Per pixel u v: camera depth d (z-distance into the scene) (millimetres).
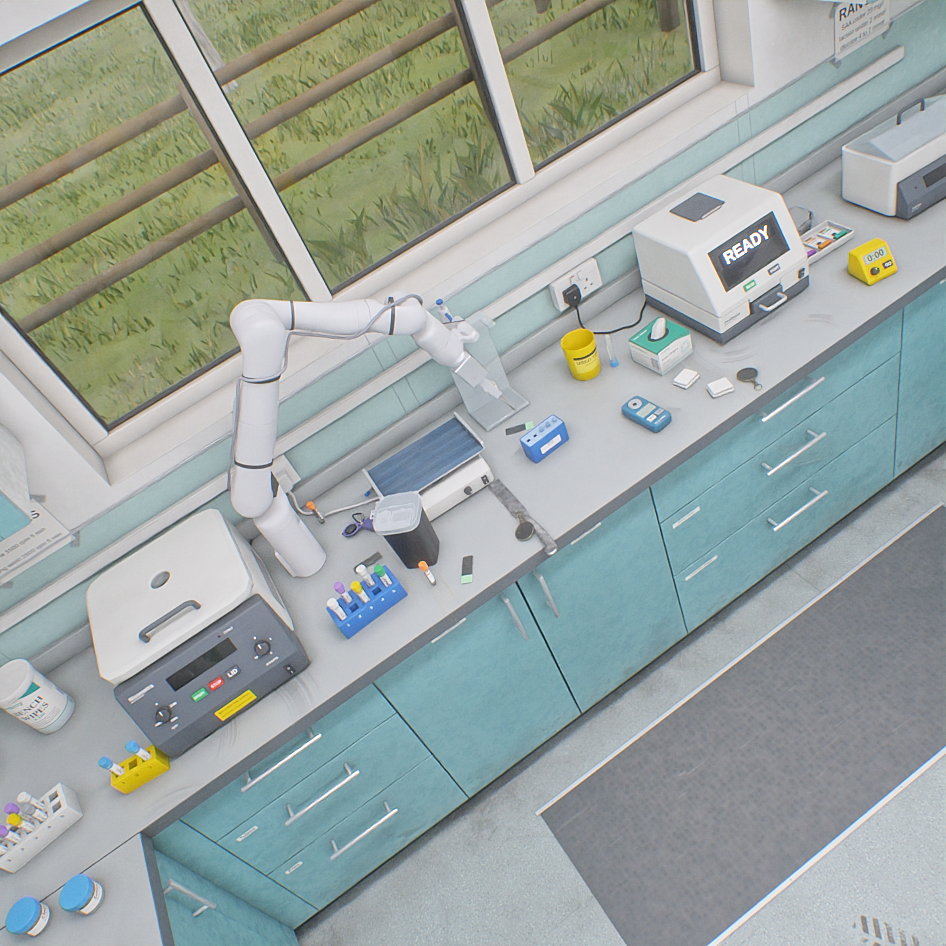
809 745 2166
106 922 1500
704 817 2128
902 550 2469
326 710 1699
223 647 1662
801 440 2133
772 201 1962
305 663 1739
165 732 1653
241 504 1747
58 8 1376
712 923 1956
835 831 2005
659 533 2033
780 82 2223
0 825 1602
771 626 2441
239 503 1745
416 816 2157
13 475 1549
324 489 2150
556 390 2134
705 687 2374
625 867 2107
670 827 2139
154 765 1668
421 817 2172
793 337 1977
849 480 2370
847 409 2165
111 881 1557
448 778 2138
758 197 1983
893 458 2432
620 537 1961
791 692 2280
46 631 1982
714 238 1932
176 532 1860
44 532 1846
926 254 2025
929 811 1971
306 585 1938
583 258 2177
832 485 2336
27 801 1638
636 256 2290
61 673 2008
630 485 1819
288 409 1993
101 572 1973
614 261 2260
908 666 2224
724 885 2004
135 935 1464
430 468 1917
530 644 2007
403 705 1883
